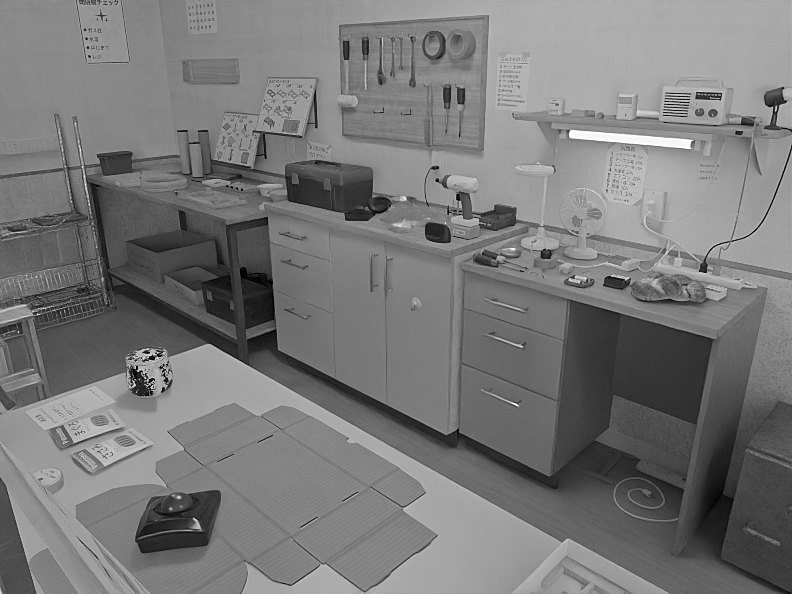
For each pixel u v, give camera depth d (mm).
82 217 3803
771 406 2055
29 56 3696
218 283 3428
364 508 999
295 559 895
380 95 2919
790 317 1947
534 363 2145
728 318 1737
